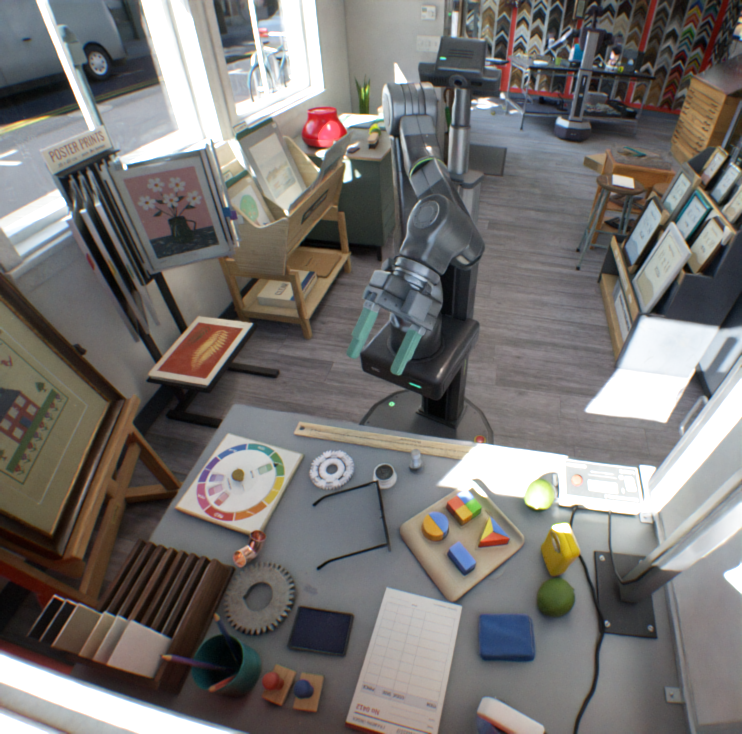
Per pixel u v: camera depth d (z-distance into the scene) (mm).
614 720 589
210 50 1833
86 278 1419
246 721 560
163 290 1699
